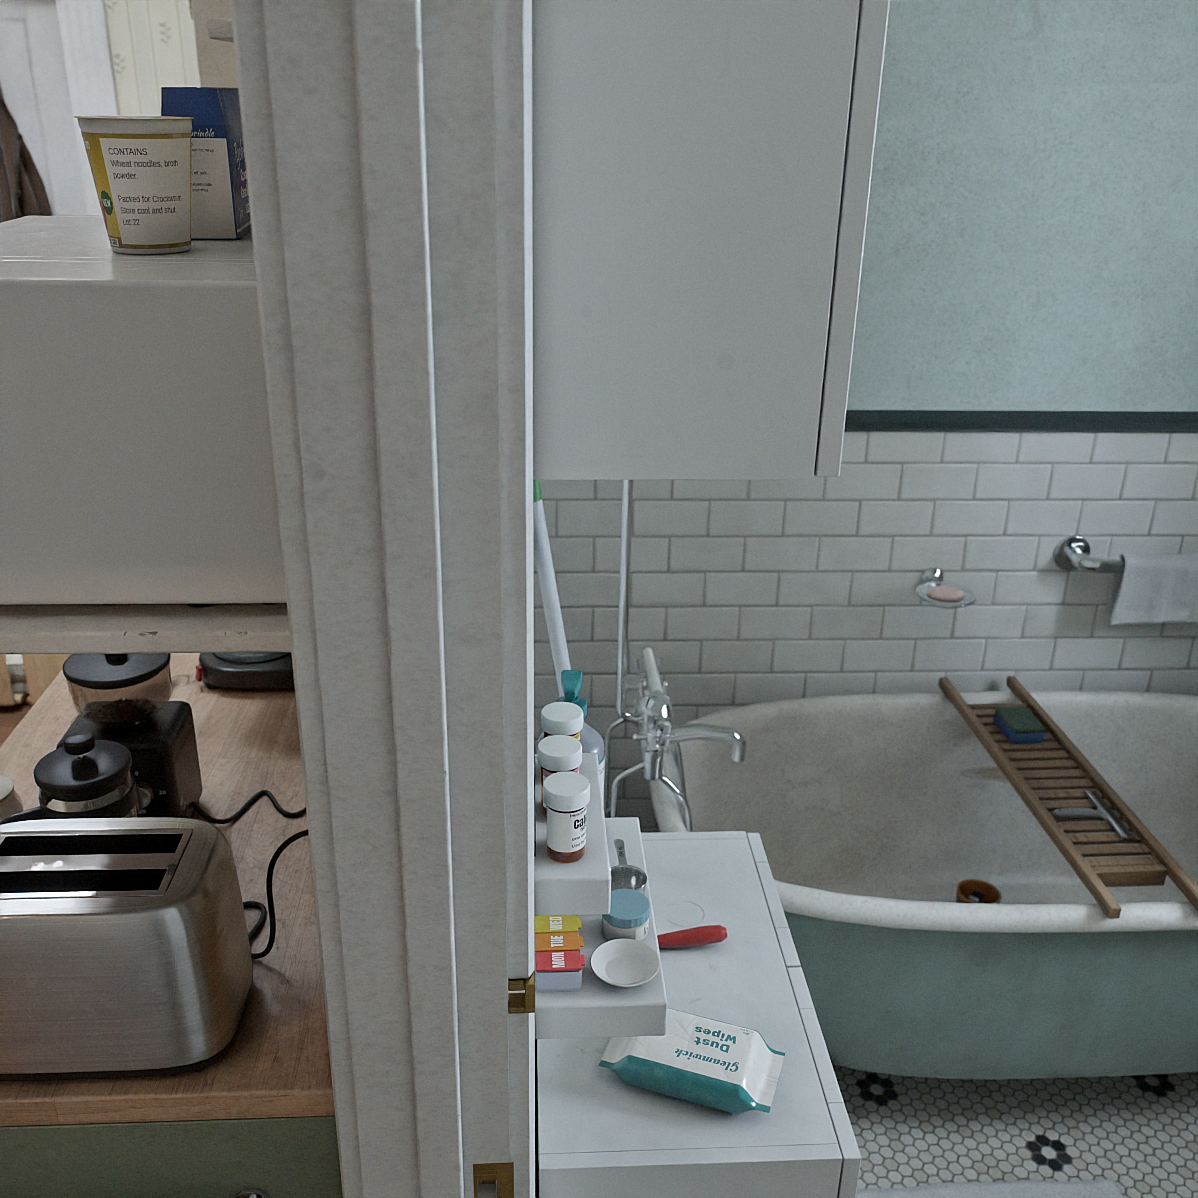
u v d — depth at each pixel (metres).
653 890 1.544
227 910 1.124
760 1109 1.190
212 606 0.984
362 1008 0.885
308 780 0.810
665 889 1.547
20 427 0.889
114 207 0.959
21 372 0.873
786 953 1.440
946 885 2.585
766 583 2.435
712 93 0.765
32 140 3.383
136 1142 1.110
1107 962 1.920
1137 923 1.839
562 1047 1.288
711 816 2.418
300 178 0.650
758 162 0.784
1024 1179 2.092
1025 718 2.317
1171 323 2.272
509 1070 0.926
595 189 0.784
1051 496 2.395
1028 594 2.481
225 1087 1.100
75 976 1.049
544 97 0.760
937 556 2.434
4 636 0.930
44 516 0.918
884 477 2.358
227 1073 1.115
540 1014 1.065
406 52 0.618
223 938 1.107
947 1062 2.033
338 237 0.663
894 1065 2.050
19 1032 1.070
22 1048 1.077
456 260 0.672
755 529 2.385
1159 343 2.287
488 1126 0.941
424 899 0.835
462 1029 0.899
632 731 2.556
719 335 0.828
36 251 0.983
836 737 2.479
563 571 2.398
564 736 1.088
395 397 0.690
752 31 0.752
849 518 2.389
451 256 0.671
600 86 0.759
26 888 1.093
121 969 1.050
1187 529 2.443
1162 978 1.943
